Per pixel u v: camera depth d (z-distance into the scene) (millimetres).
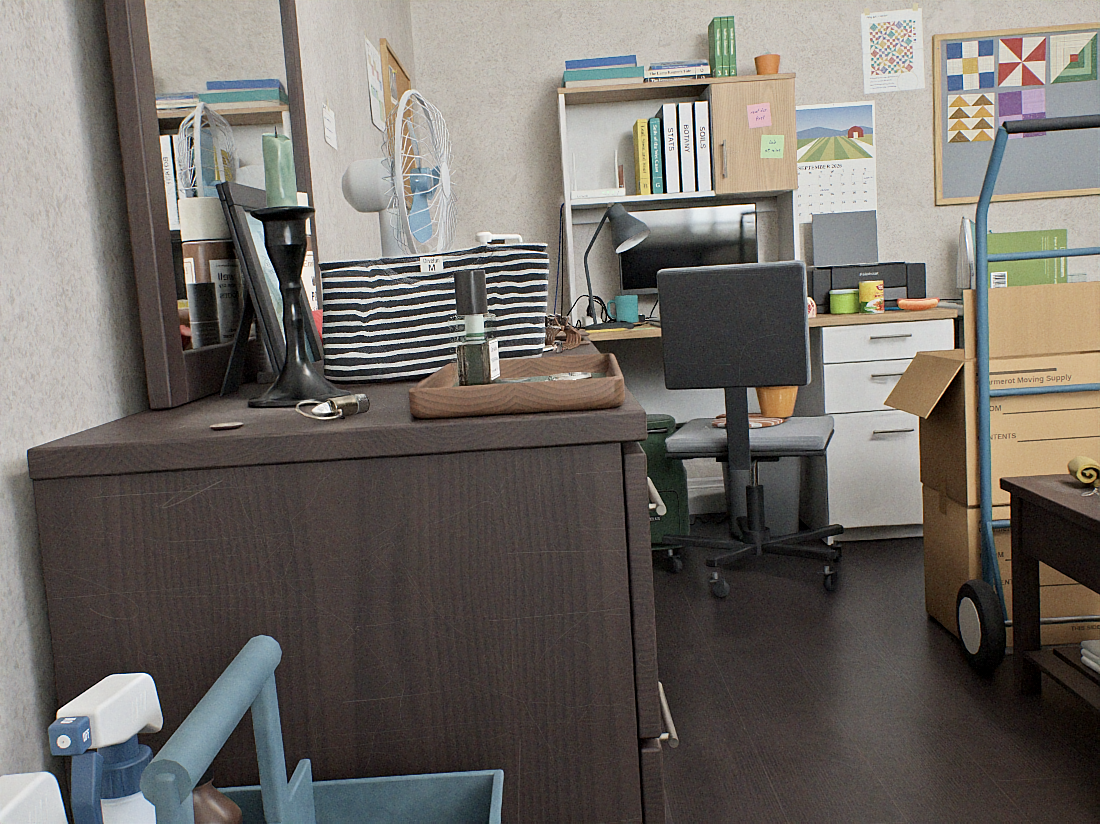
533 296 1239
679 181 3973
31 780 531
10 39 918
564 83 3892
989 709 2324
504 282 1236
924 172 4189
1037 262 3749
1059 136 4156
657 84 3860
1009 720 2265
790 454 3139
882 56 4138
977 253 2530
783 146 3875
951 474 2705
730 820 1925
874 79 4147
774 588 3272
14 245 899
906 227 4213
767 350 3026
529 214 4202
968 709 2330
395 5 3652
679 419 4205
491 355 895
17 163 914
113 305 1095
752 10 4118
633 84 3859
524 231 4209
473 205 4197
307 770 801
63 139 1006
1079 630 2658
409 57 3978
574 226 4208
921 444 2898
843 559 3541
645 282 4037
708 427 3376
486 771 818
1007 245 3726
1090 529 1999
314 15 2237
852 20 4124
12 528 866
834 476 3666
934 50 4115
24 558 882
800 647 2760
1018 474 2613
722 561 3204
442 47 4130
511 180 4187
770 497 3859
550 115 4160
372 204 1890
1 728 832
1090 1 4120
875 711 2347
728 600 3183
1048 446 2607
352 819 819
